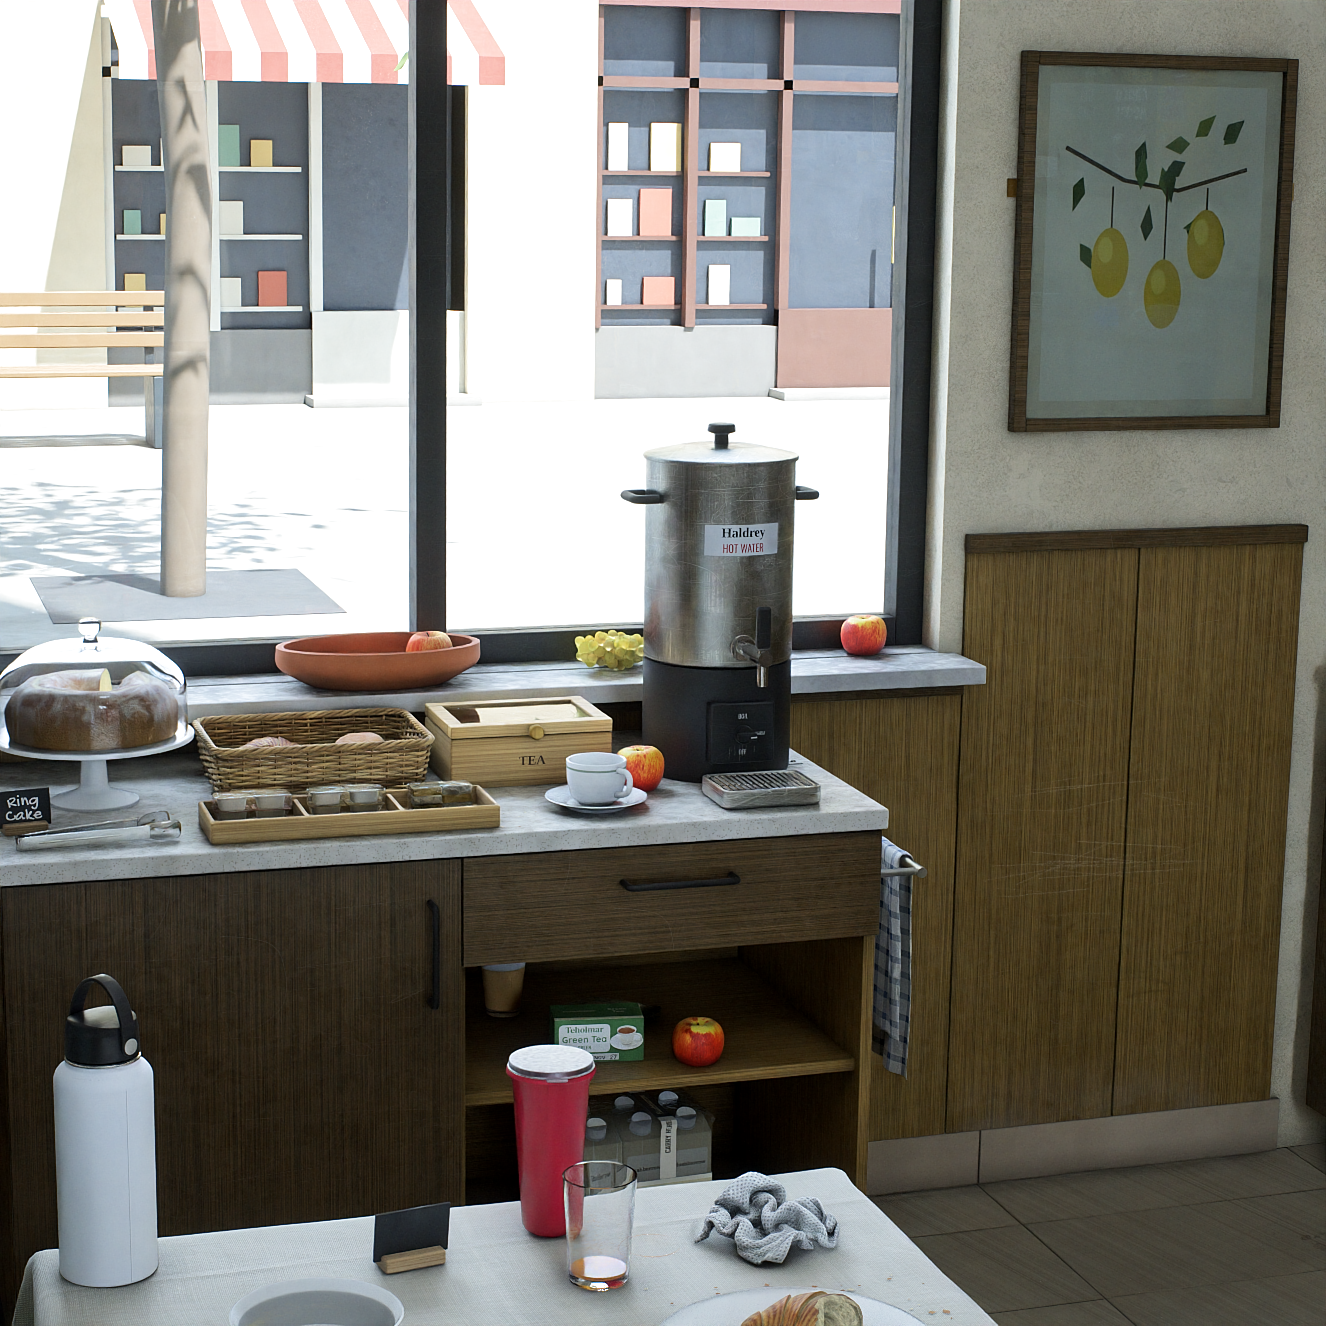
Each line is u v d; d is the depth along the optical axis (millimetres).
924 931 4620
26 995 3569
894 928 4045
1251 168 4542
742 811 3860
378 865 3683
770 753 4020
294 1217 3739
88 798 3818
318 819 3668
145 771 4045
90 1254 2457
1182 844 4742
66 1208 2460
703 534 3953
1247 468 4658
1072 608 4593
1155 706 4675
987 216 4428
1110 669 4636
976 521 4521
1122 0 4430
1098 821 4683
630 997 4272
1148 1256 4441
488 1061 3965
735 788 3887
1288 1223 4585
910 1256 2564
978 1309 2453
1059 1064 4748
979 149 4402
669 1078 3915
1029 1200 4673
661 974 4392
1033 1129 4755
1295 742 4787
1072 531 4564
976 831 4615
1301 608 4741
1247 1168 4833
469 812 3731
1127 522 4607
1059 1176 4785
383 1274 2508
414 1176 3782
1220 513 4658
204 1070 3661
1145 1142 4830
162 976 3620
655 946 3828
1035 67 4378
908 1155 4689
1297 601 4723
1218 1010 4827
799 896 3881
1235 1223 4583
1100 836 4689
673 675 4011
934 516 4536
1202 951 4794
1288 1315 4219
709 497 3942
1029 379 4490
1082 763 4653
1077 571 4583
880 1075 4645
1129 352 4536
